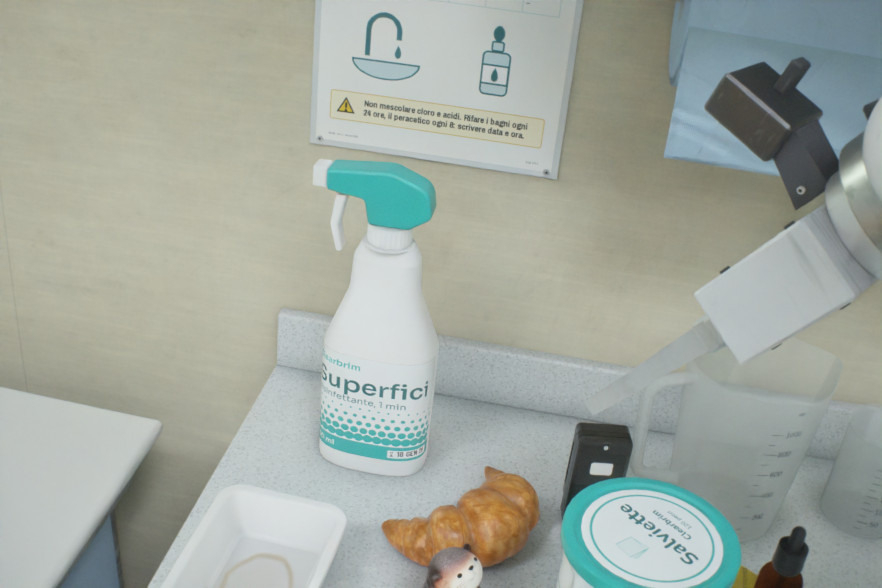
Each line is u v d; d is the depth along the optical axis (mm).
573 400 931
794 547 664
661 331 899
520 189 859
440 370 942
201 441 1060
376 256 760
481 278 907
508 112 825
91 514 816
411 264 762
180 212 931
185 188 918
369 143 861
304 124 867
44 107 904
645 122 811
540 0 777
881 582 769
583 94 810
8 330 1039
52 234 970
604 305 897
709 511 583
